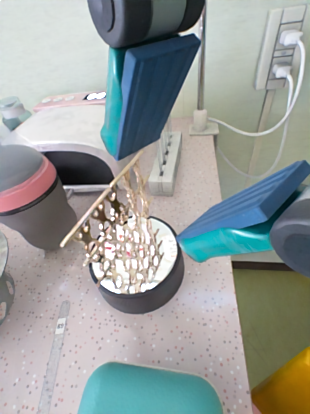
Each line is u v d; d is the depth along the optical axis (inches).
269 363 28.39
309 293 33.80
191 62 2.36
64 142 10.59
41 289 9.00
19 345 7.57
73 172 13.96
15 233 11.54
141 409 4.42
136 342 7.17
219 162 22.39
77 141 10.55
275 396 6.03
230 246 2.20
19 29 15.83
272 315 32.30
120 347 7.13
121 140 2.87
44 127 12.03
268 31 13.64
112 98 2.37
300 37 12.69
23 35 16.08
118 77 2.12
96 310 8.09
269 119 18.55
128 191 6.55
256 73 15.97
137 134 3.00
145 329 7.41
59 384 6.63
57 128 11.69
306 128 18.75
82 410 4.61
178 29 2.11
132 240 7.62
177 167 13.44
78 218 11.73
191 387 4.65
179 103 18.43
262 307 33.25
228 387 6.08
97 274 7.59
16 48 16.78
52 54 16.79
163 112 2.99
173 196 11.99
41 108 14.42
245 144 20.54
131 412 4.41
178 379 4.85
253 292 35.00
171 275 7.20
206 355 6.67
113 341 7.28
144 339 7.20
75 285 8.93
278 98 17.24
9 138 11.78
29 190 7.39
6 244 7.99
